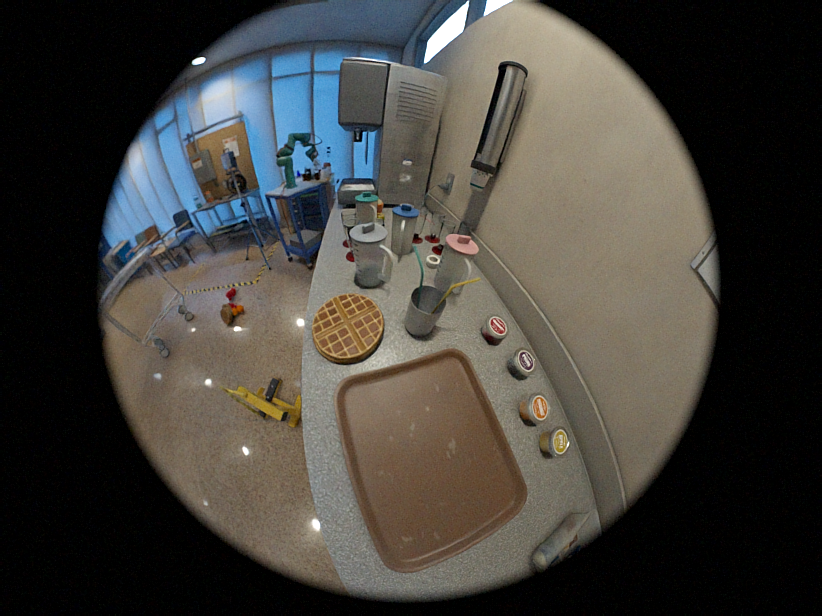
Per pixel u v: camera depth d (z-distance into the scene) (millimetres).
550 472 150
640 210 99
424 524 106
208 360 731
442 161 753
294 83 793
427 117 553
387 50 754
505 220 463
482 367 344
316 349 317
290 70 635
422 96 462
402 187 841
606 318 195
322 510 102
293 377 919
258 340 1019
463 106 465
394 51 777
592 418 171
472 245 399
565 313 299
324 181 1545
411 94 450
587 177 185
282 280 1505
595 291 221
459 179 653
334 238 623
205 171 903
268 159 1402
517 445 212
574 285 273
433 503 137
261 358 933
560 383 282
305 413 222
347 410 243
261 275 1494
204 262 1420
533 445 206
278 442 587
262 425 621
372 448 203
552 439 181
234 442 452
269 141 1228
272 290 1391
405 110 508
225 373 739
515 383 317
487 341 397
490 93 317
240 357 872
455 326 418
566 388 262
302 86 865
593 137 131
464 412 266
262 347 993
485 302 497
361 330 333
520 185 371
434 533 91
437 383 307
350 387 275
